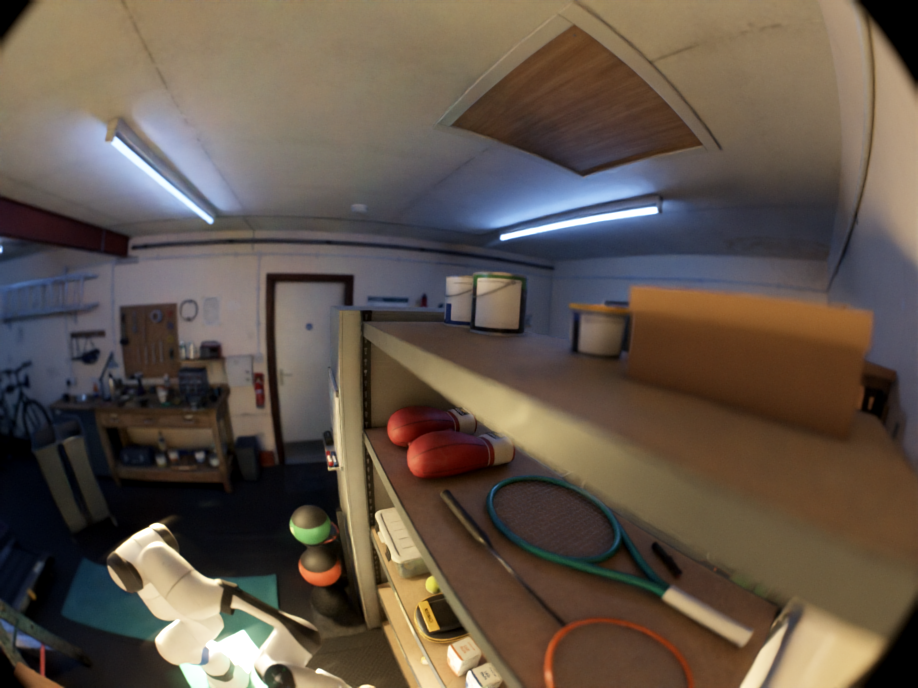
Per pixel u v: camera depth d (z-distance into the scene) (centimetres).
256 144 95.2
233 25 31.8
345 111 82.0
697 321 27.1
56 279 140.5
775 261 151.2
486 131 95.4
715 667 15.1
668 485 14.0
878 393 12.0
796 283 135.1
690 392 27.9
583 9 32.1
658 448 16.4
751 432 16.7
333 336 121.6
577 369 40.4
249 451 252.7
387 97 75.6
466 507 65.5
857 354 9.9
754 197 84.9
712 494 11.3
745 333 21.8
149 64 30.1
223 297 252.1
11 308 103.0
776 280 152.8
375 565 117.8
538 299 412.8
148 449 201.8
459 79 66.2
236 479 254.4
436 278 345.3
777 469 10.9
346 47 50.2
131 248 194.5
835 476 7.5
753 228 118.2
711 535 10.7
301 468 299.5
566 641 29.3
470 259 359.2
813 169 41.9
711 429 18.4
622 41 37.8
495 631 32.8
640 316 34.1
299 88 64.8
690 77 40.7
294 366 304.3
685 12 22.0
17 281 105.2
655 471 14.9
